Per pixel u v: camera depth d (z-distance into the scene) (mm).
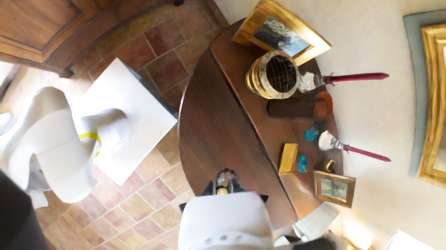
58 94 179
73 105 807
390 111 388
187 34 1015
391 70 314
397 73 298
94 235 978
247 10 745
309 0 421
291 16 290
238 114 490
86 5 389
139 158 563
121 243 1088
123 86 497
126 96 508
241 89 479
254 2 657
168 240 1250
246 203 165
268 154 557
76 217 897
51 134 160
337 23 397
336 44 460
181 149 451
